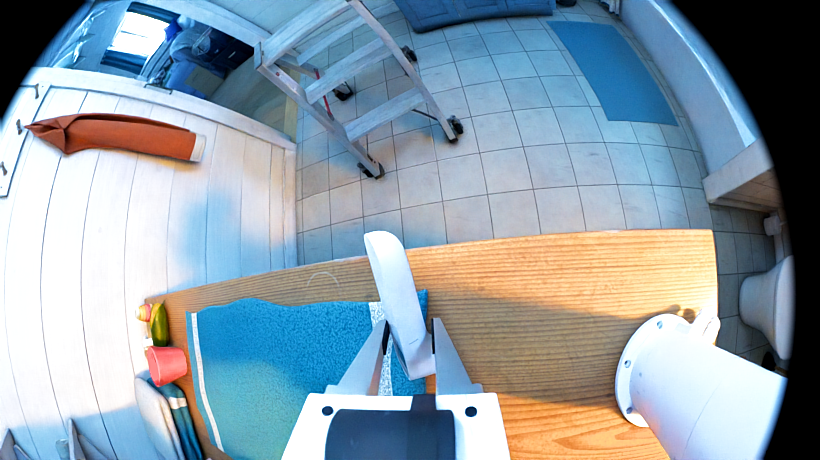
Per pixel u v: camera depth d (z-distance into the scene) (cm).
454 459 9.0
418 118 121.0
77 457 30.0
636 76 58.9
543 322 25.3
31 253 34.0
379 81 129.4
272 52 65.7
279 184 149.4
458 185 115.1
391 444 9.7
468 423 11.8
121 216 71.1
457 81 109.3
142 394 61.6
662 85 50.5
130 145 63.7
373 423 10.6
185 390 64.9
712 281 13.8
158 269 87.9
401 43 120.7
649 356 16.8
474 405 12.7
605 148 80.6
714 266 13.5
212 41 148.7
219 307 50.0
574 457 23.0
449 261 29.7
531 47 86.9
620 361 20.7
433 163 119.6
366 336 34.4
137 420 71.1
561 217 95.2
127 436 65.0
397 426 10.3
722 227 47.8
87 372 55.6
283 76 76.4
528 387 26.1
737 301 43.6
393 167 129.1
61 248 47.4
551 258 24.6
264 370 44.4
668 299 17.8
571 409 23.7
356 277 35.3
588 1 53.7
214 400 54.9
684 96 38.5
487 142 106.9
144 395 60.6
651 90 56.6
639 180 74.3
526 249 25.8
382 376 33.7
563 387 24.2
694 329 13.3
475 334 28.8
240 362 47.8
